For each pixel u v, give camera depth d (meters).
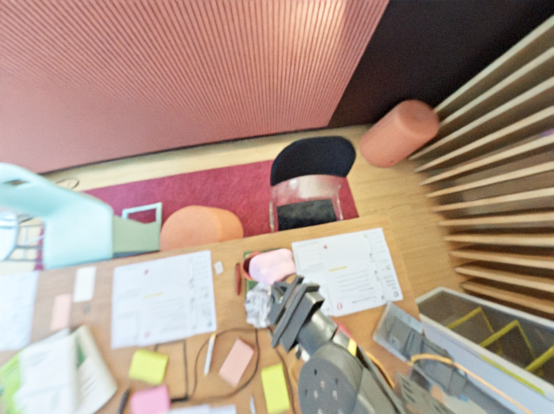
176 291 0.503
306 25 0.618
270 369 0.446
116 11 0.470
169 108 0.901
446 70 0.929
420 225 1.321
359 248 0.548
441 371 0.297
